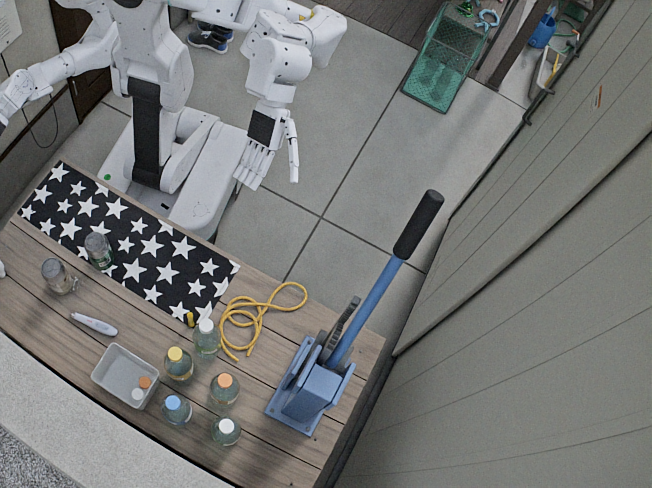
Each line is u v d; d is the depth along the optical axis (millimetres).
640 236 706
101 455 765
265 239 2386
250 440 1225
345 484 1720
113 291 1327
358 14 3202
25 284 1280
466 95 3049
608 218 856
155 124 1618
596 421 582
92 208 1417
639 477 433
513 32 3468
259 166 1061
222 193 2028
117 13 1194
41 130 2178
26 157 2162
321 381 955
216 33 2799
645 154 800
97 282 1330
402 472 1231
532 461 682
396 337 2288
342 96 2852
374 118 2821
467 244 1851
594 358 676
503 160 1942
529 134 1701
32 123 2074
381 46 3103
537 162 1435
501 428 855
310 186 2553
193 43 2818
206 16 1135
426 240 2537
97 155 2420
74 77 2238
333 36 1156
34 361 811
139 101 1553
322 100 2813
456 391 1209
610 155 905
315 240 2429
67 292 1284
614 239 792
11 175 2109
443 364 1447
